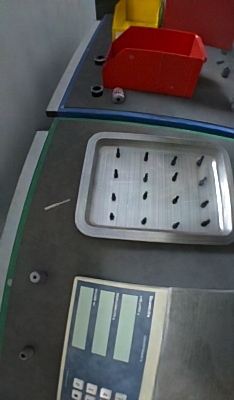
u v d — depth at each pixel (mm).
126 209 376
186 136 442
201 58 388
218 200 379
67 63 848
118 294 268
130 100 486
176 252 349
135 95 493
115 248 354
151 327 235
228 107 482
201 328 211
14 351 283
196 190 388
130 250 352
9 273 341
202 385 181
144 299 253
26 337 294
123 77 465
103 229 336
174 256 346
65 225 370
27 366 273
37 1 462
